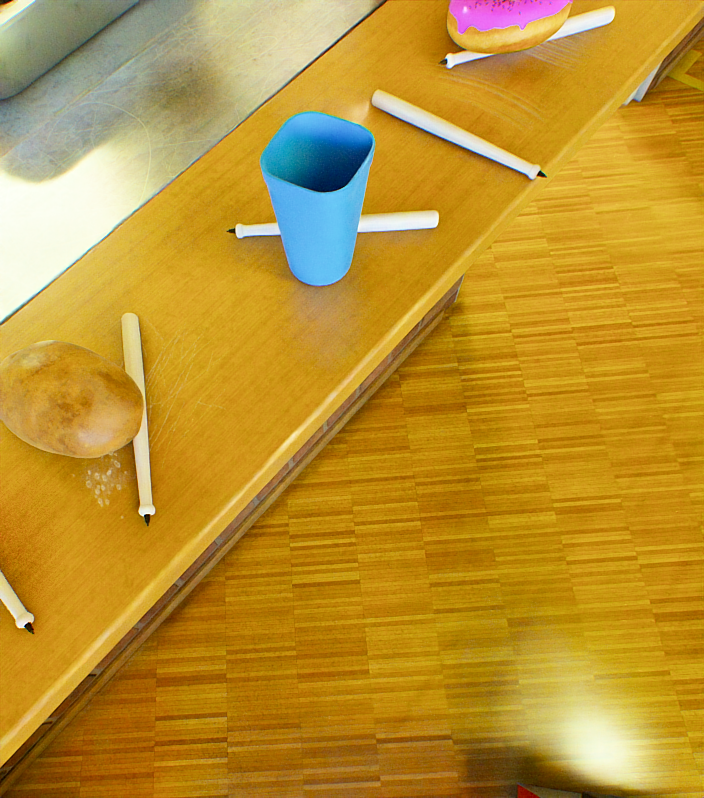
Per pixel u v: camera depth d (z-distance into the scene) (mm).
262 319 417
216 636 1239
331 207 337
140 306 429
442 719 1147
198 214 458
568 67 489
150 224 458
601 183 1619
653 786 1079
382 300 415
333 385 392
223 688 1199
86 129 504
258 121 492
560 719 1132
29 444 393
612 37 498
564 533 1266
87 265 447
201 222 455
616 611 1198
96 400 336
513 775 1103
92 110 512
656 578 1217
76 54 543
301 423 384
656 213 1567
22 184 485
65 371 339
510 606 1217
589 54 493
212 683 1204
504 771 1106
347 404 1328
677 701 1129
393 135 474
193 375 403
